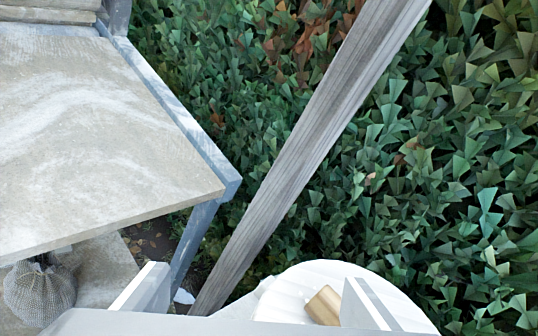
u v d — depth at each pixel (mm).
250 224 813
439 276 758
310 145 641
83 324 81
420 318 462
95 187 650
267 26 954
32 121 700
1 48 811
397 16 486
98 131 748
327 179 954
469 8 670
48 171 635
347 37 544
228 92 1208
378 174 784
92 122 760
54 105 752
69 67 857
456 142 682
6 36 847
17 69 784
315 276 444
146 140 785
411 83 869
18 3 844
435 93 670
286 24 903
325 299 380
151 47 1332
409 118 728
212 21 1052
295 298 410
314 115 620
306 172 695
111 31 987
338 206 885
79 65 877
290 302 404
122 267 1213
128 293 119
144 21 1370
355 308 135
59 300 955
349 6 794
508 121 597
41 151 659
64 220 583
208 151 810
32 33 914
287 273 430
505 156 629
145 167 729
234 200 1237
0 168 603
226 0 968
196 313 1097
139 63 950
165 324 84
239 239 855
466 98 647
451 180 873
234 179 779
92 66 894
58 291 934
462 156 682
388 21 496
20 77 771
